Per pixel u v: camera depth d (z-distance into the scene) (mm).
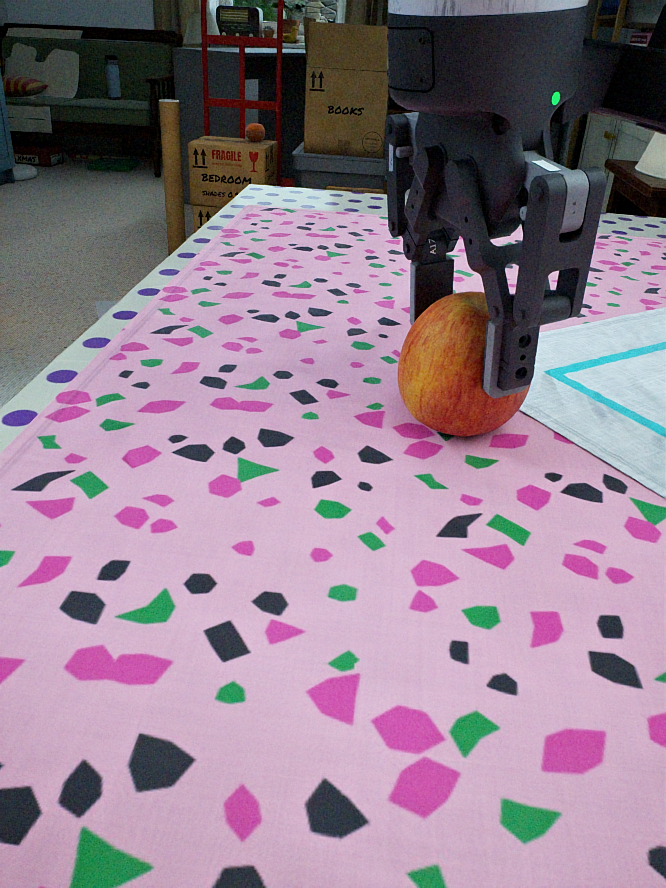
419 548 281
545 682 226
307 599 253
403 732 207
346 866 172
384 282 571
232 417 365
